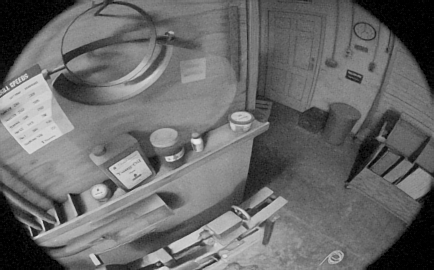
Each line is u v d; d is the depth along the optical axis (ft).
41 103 0.899
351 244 4.064
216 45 1.519
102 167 1.246
